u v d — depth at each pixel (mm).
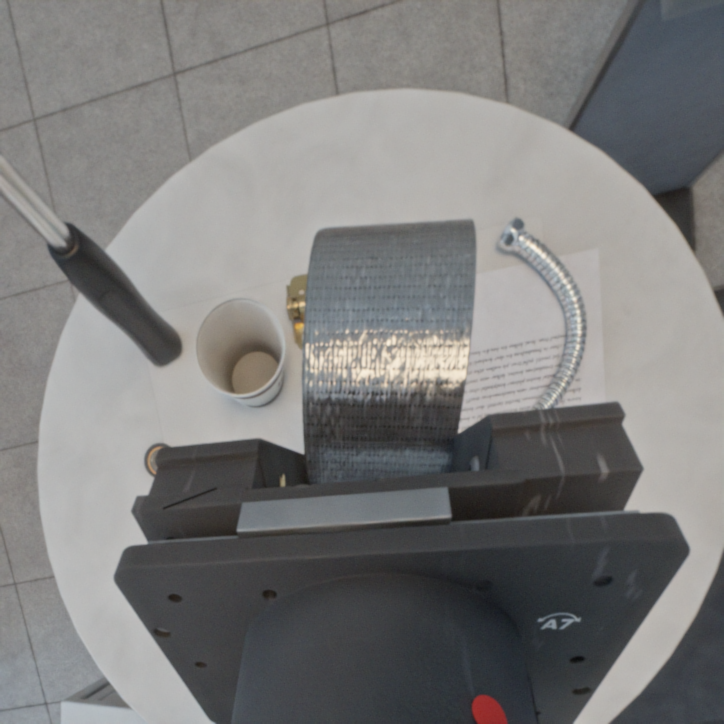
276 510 98
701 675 1169
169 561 95
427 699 77
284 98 1064
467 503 97
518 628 101
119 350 480
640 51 669
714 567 455
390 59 1031
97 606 527
